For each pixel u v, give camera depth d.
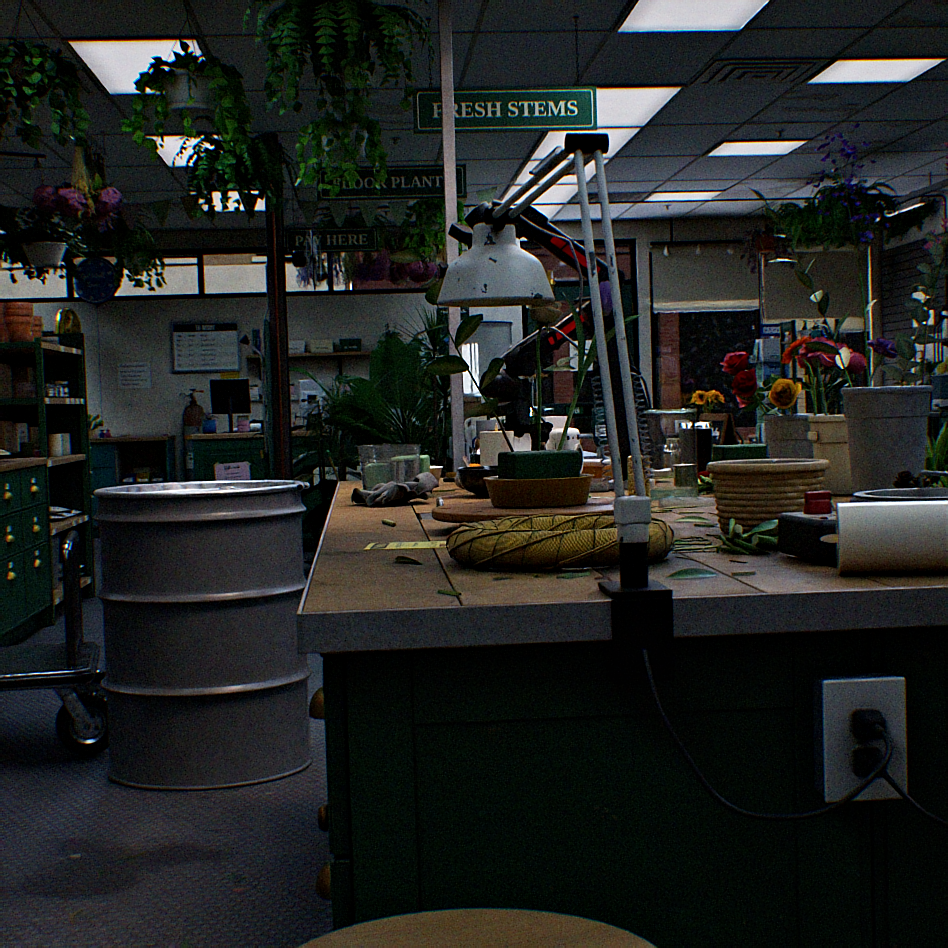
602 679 1.559
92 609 8.768
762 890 1.588
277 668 4.610
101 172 9.081
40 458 7.943
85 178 8.255
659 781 1.573
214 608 4.491
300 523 4.761
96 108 8.457
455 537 1.855
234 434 11.736
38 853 3.912
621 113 9.047
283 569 4.631
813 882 1.587
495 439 3.412
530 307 2.331
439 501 2.686
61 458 8.524
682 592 1.551
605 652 1.558
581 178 1.635
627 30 7.006
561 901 1.571
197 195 8.552
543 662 1.554
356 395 9.598
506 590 1.612
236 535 4.509
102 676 5.446
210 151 8.398
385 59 5.856
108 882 3.651
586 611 1.514
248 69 7.606
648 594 1.512
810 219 12.043
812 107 9.097
